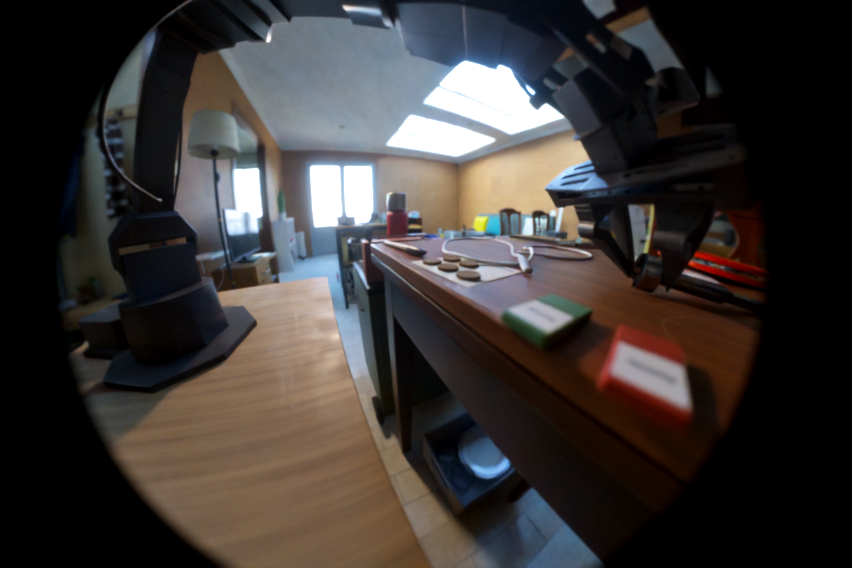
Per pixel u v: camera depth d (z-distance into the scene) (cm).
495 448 50.2
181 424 8.4
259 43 88.8
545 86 9.8
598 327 7.6
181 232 16.7
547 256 23.4
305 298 34.9
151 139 10.1
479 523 30.7
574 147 225.0
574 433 5.3
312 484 7.5
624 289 11.8
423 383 67.7
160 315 12.8
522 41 6.7
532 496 34.8
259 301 32.6
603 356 5.7
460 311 12.5
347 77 154.7
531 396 7.5
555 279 15.2
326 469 8.6
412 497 39.0
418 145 399.5
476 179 440.6
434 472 43.9
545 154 271.9
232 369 15.5
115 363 10.0
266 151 224.7
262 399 12.9
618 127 7.2
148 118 9.0
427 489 41.3
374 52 124.0
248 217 136.9
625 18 38.4
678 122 101.1
